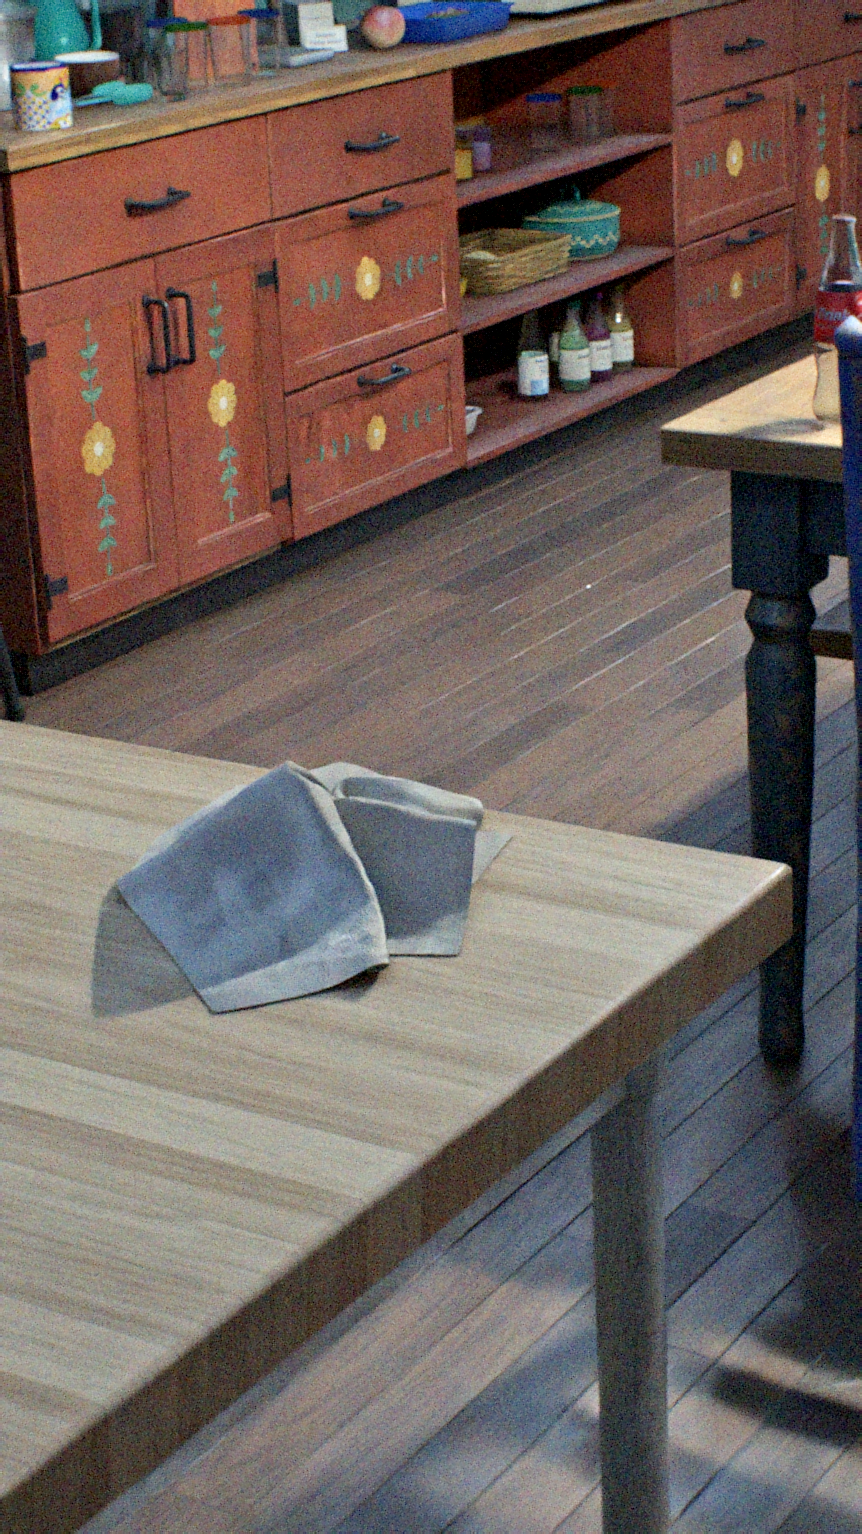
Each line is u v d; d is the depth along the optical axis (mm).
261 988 1437
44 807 1694
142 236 4546
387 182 5114
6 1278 1181
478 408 5691
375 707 4468
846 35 6644
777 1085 3195
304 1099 1322
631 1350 1620
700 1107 3157
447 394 5403
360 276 5102
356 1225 1224
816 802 4002
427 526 5440
